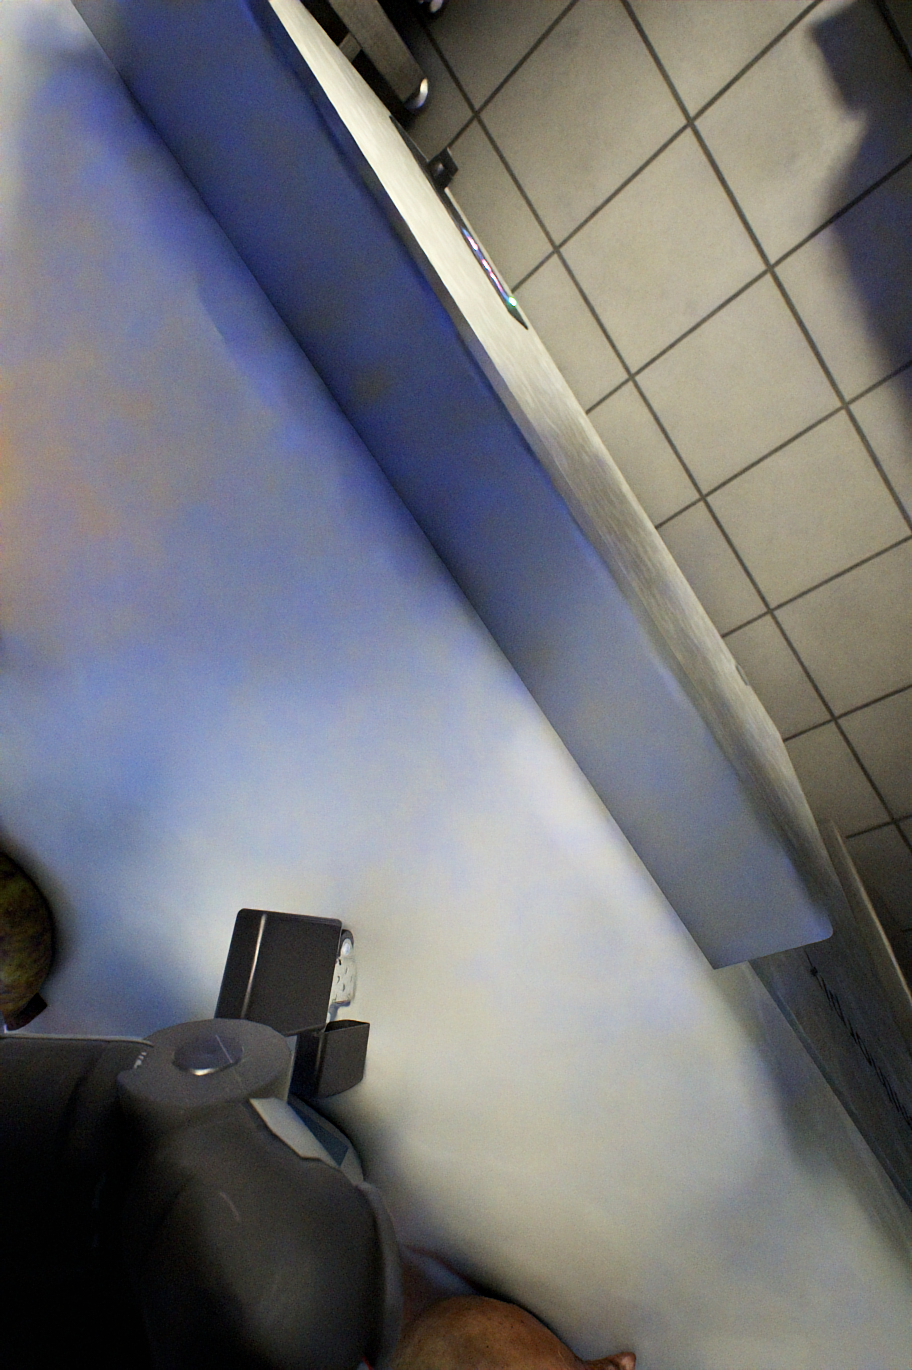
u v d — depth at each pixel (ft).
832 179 2.374
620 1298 0.703
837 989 1.078
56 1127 0.258
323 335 0.480
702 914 0.554
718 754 0.501
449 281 1.392
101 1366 0.265
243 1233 0.209
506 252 2.803
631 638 0.487
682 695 0.493
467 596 0.518
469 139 2.698
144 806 0.664
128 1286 0.255
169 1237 0.220
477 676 0.494
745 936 0.548
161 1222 0.230
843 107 2.296
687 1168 0.598
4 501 0.575
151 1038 0.311
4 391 0.531
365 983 0.651
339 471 0.470
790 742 3.169
